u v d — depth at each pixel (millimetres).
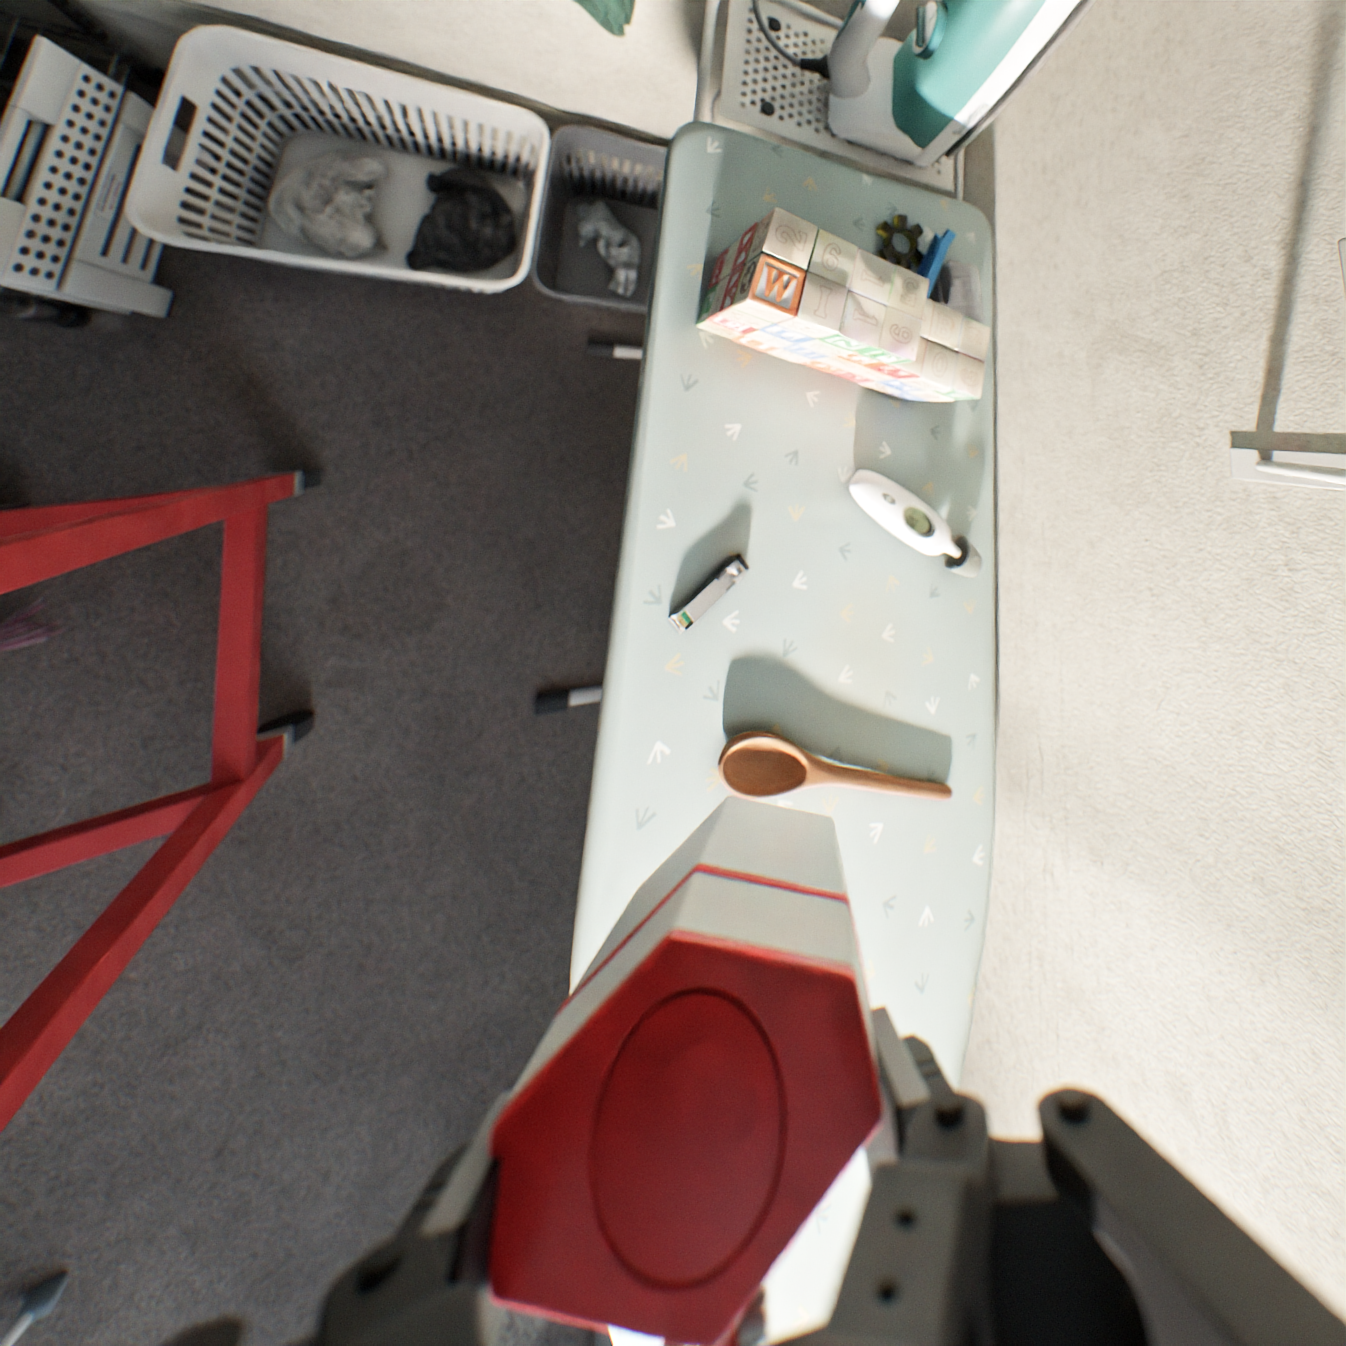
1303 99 367
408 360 996
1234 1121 327
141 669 790
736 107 474
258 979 800
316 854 848
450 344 1031
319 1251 791
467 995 908
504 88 928
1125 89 491
